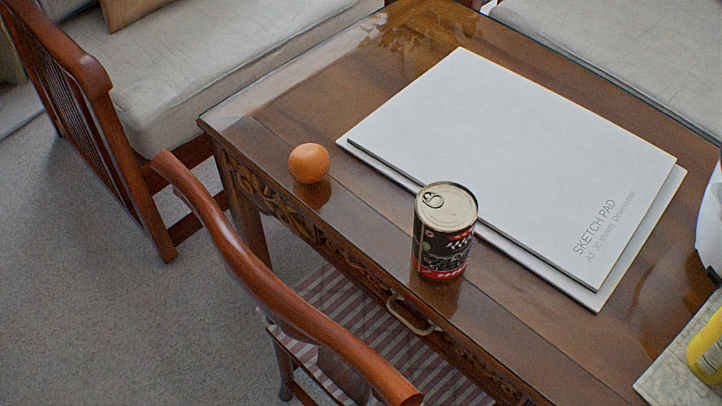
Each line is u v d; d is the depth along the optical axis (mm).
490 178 834
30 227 1512
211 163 1645
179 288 1389
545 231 773
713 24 1340
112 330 1315
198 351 1284
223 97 1258
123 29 1354
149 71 1238
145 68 1247
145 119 1160
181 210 1541
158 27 1351
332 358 846
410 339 956
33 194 1589
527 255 762
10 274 1413
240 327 1323
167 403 1204
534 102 935
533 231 774
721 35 1313
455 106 930
